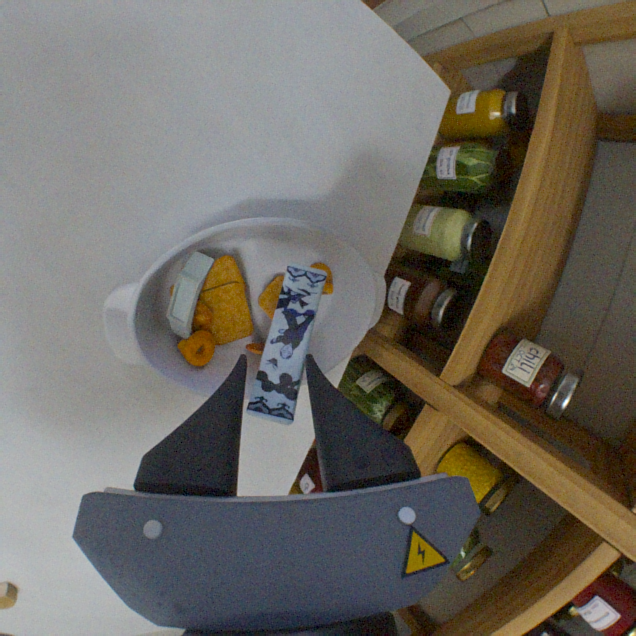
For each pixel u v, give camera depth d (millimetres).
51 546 268
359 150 303
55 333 211
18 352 193
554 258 385
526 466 229
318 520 67
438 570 54
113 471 292
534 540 368
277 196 280
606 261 373
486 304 305
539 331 471
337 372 425
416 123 325
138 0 135
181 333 259
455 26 337
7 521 219
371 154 313
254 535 61
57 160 163
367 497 74
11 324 183
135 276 238
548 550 274
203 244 241
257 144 248
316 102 256
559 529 309
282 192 281
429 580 52
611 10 154
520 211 280
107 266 220
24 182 154
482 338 322
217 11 171
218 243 260
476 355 331
